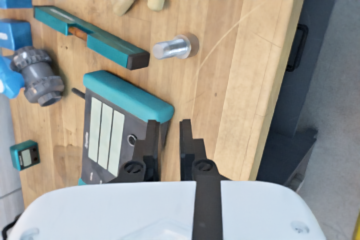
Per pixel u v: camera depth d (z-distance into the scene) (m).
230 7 0.358
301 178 0.951
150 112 0.424
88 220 0.097
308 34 0.965
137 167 0.145
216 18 0.373
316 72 1.174
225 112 0.406
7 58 0.634
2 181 0.830
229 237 0.090
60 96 0.570
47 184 0.768
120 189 0.109
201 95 0.419
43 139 0.710
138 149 0.167
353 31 1.063
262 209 0.101
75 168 0.668
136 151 0.166
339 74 1.130
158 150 0.160
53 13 0.502
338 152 1.218
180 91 0.438
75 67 0.560
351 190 1.233
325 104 1.191
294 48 1.002
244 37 0.360
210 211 0.096
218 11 0.368
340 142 1.202
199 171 0.141
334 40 1.106
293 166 0.935
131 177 0.138
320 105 1.203
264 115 0.377
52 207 0.102
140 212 0.099
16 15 0.619
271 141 1.065
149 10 0.426
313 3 0.930
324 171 1.274
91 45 0.457
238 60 0.373
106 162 0.522
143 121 0.440
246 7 0.348
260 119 0.380
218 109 0.410
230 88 0.390
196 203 0.100
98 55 0.515
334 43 1.109
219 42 0.380
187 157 0.150
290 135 1.100
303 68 1.005
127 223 0.095
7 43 0.595
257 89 0.370
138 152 0.165
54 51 0.582
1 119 0.769
